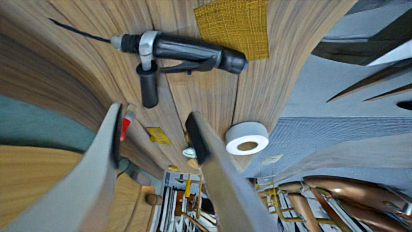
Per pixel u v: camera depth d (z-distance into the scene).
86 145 0.330
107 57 0.232
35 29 0.208
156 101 0.305
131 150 0.571
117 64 0.250
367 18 0.757
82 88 0.300
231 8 0.157
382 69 1.009
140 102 0.354
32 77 0.235
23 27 0.209
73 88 0.280
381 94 1.209
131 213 0.488
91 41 0.206
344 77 1.054
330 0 0.150
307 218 7.050
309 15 0.157
